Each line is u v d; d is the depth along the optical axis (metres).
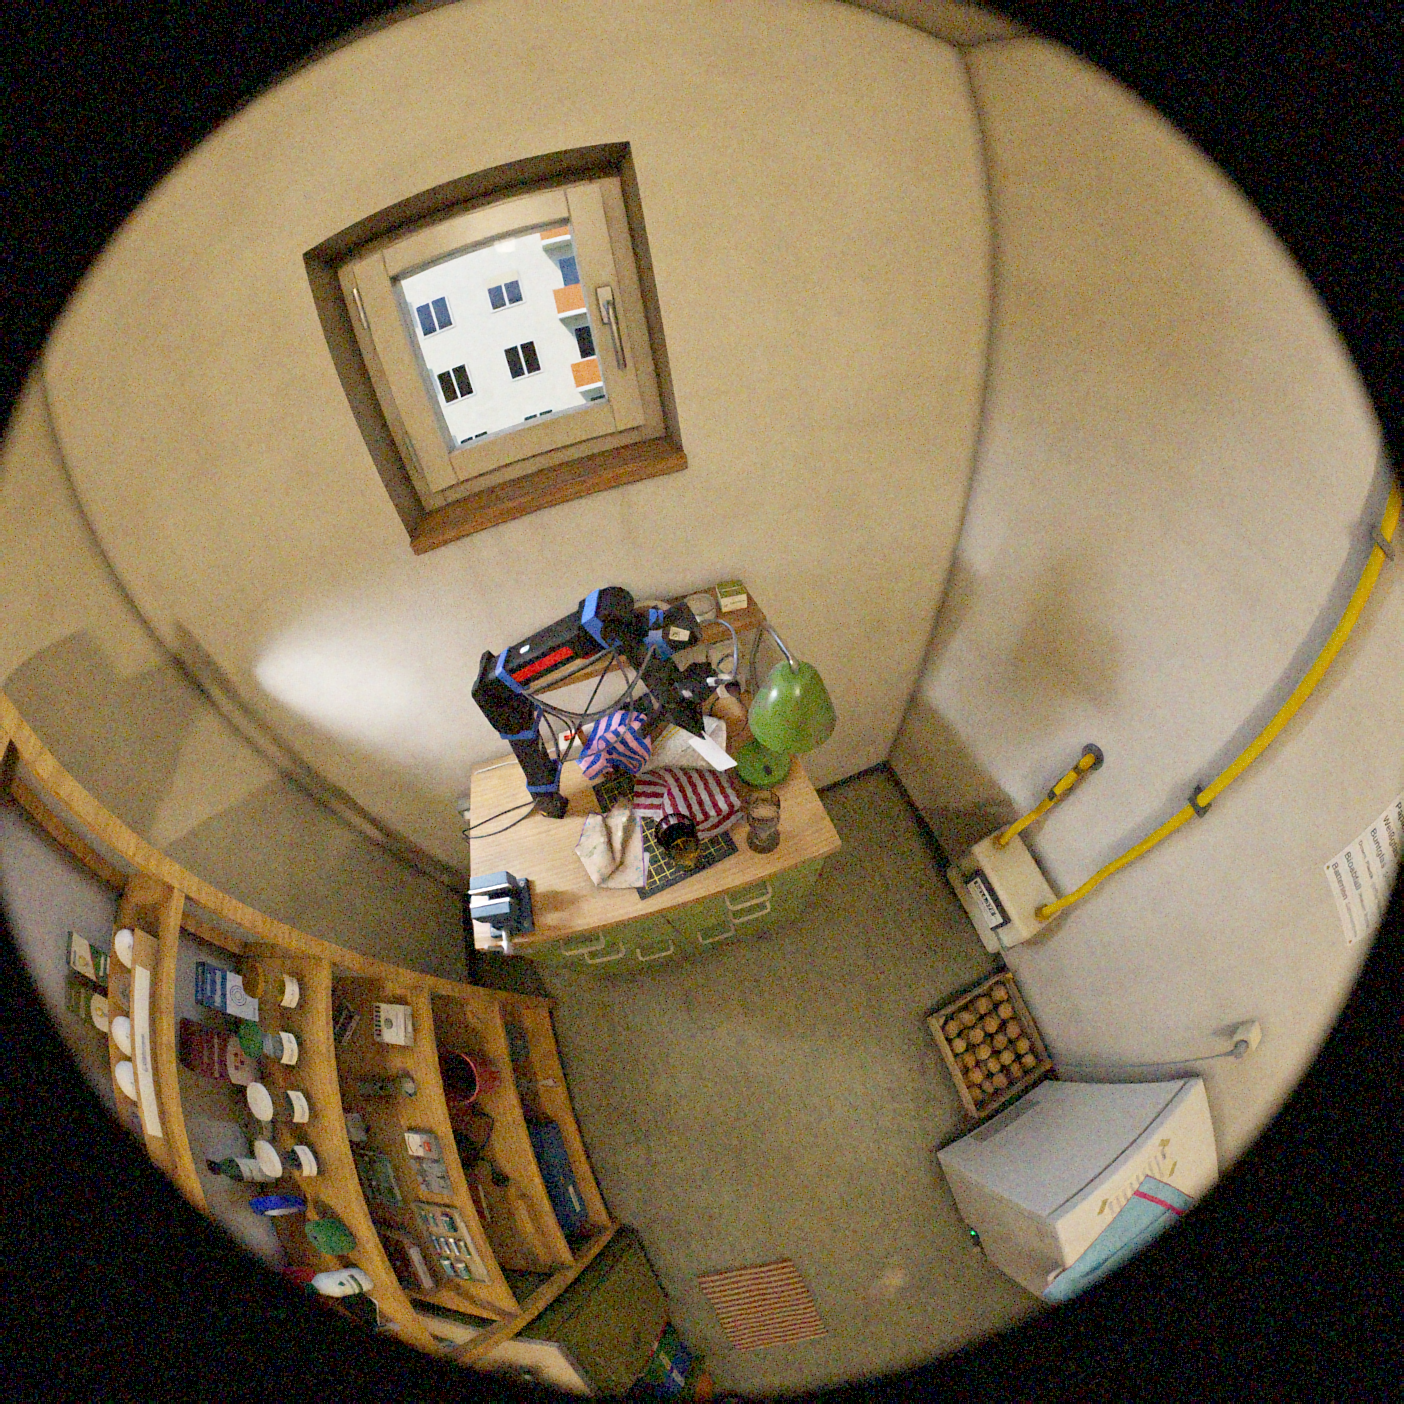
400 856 1.281
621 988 1.339
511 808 0.950
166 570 0.411
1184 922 0.409
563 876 0.828
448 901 1.469
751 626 0.816
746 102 0.245
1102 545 0.577
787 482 0.775
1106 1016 0.581
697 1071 1.095
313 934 0.725
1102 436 0.480
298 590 0.594
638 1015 1.261
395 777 1.004
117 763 0.300
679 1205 0.703
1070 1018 0.728
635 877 0.806
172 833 0.409
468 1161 0.576
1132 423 0.404
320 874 0.857
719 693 0.995
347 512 0.551
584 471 0.678
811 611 1.033
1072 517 0.629
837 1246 0.481
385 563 0.639
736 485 0.753
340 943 0.807
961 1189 0.478
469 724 0.960
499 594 0.763
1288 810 0.197
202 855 0.476
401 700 0.848
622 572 0.815
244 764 0.705
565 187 0.379
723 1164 0.822
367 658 0.748
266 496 0.461
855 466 0.784
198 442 0.327
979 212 0.391
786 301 0.528
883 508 0.874
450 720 0.933
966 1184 0.460
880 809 1.701
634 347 0.627
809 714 0.558
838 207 0.406
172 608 0.460
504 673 0.594
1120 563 0.547
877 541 0.936
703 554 0.839
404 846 1.242
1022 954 1.007
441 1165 0.391
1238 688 0.325
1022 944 1.010
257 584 0.545
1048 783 0.877
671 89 0.216
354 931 0.887
